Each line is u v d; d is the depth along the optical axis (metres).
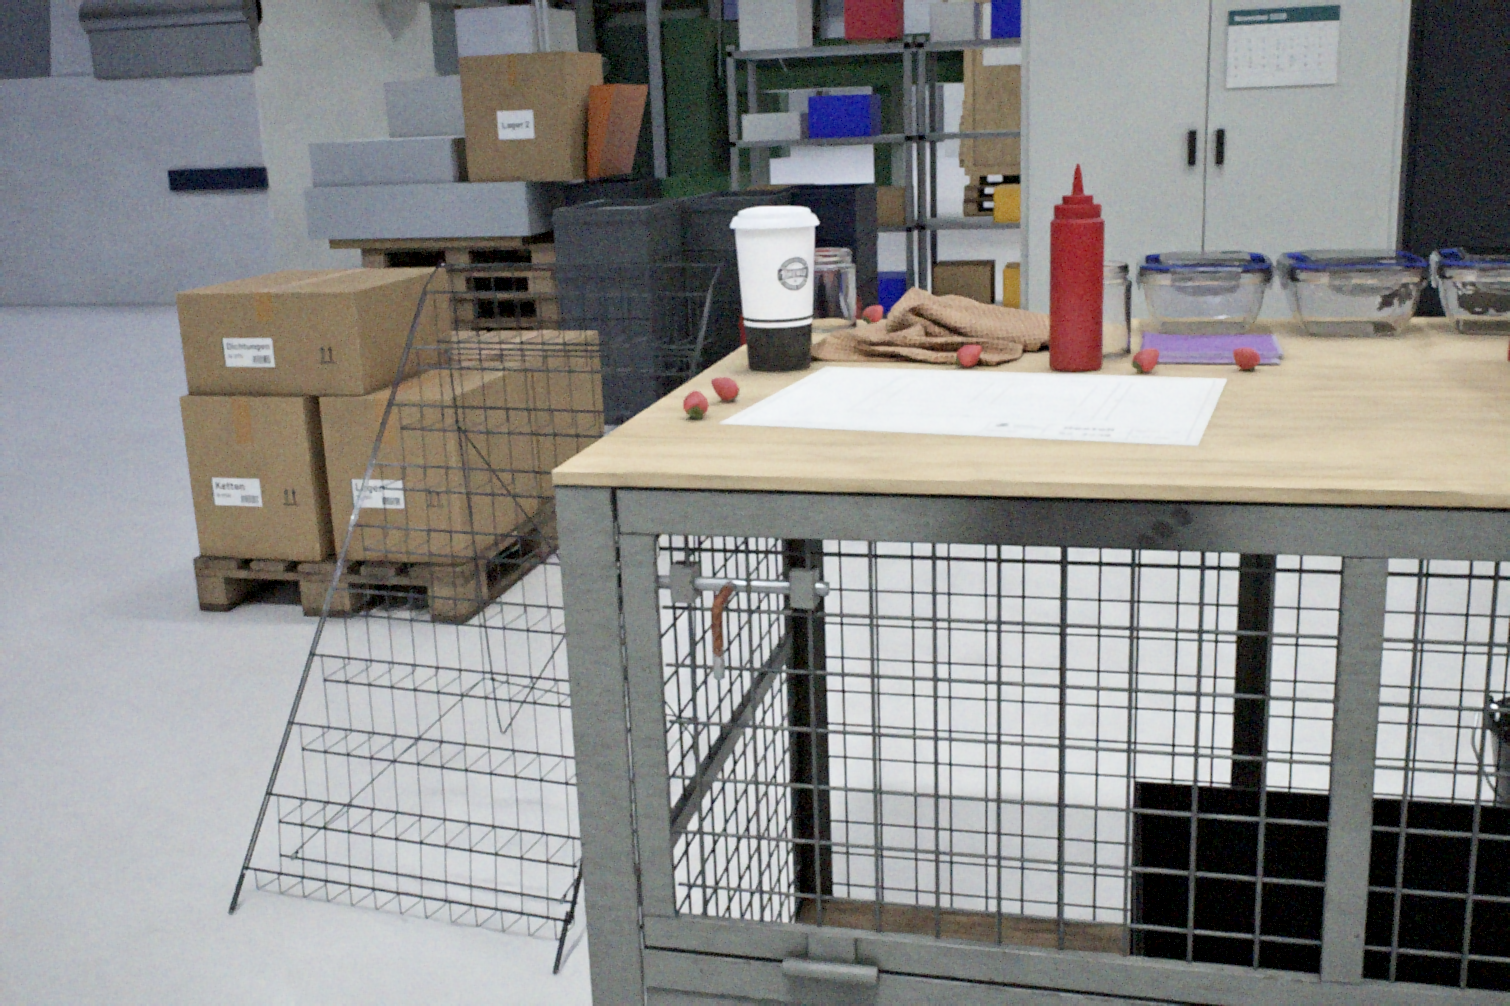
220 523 3.933
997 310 1.715
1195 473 1.093
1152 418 1.279
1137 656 1.945
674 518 1.168
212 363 3.855
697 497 1.159
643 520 1.175
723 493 1.153
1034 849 2.537
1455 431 1.192
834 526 1.137
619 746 1.228
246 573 3.912
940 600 3.826
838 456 1.191
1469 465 1.084
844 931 1.224
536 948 2.295
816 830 1.211
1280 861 1.746
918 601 3.825
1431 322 1.740
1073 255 1.484
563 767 2.931
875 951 1.216
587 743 1.235
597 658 1.214
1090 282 1.490
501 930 2.350
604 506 1.180
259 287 3.881
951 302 1.769
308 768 2.973
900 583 3.975
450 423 3.719
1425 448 1.140
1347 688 1.072
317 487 3.860
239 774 2.958
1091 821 2.627
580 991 2.177
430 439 3.743
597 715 1.227
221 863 2.601
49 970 2.288
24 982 2.258
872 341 1.678
